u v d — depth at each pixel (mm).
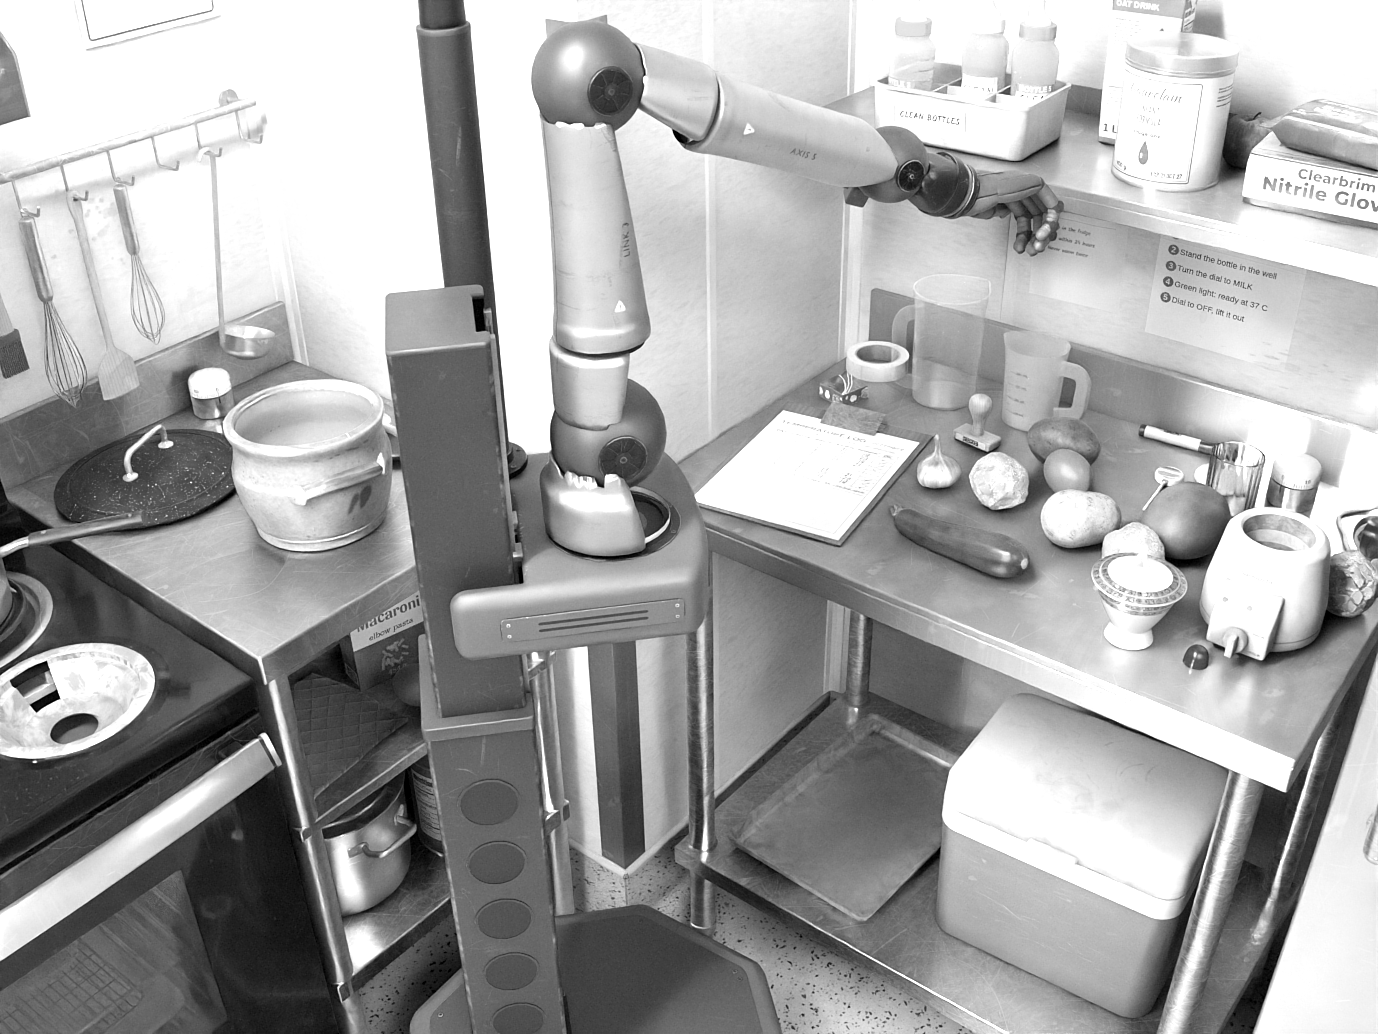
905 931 2054
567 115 1179
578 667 2121
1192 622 1578
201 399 2047
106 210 1906
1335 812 1184
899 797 2293
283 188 2086
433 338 1254
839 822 2249
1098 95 1824
